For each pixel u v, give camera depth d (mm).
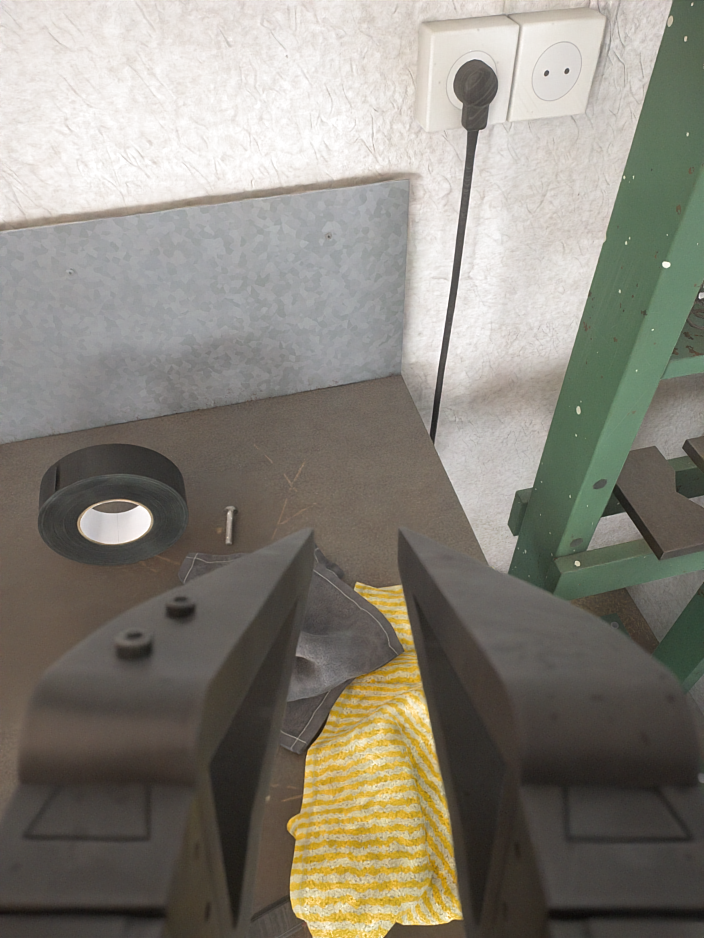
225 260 683
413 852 438
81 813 66
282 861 478
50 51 541
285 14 561
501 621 88
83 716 69
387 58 605
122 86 571
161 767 68
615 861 61
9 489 734
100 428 799
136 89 575
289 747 522
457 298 825
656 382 547
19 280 646
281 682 114
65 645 601
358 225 689
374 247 713
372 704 541
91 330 705
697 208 427
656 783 68
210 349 759
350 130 644
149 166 624
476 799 97
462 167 699
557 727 68
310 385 835
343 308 761
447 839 466
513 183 727
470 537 673
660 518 736
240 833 95
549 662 75
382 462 749
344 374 835
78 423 792
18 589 643
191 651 79
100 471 565
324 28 575
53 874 60
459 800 97
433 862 459
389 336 808
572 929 57
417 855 438
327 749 506
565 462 661
